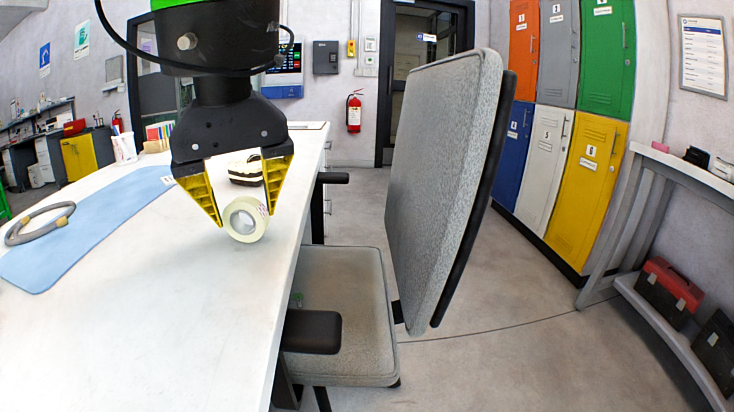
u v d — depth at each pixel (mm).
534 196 1583
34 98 2329
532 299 1150
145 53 108
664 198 784
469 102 259
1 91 1999
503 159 1963
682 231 681
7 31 1430
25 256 201
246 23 141
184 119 190
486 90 238
